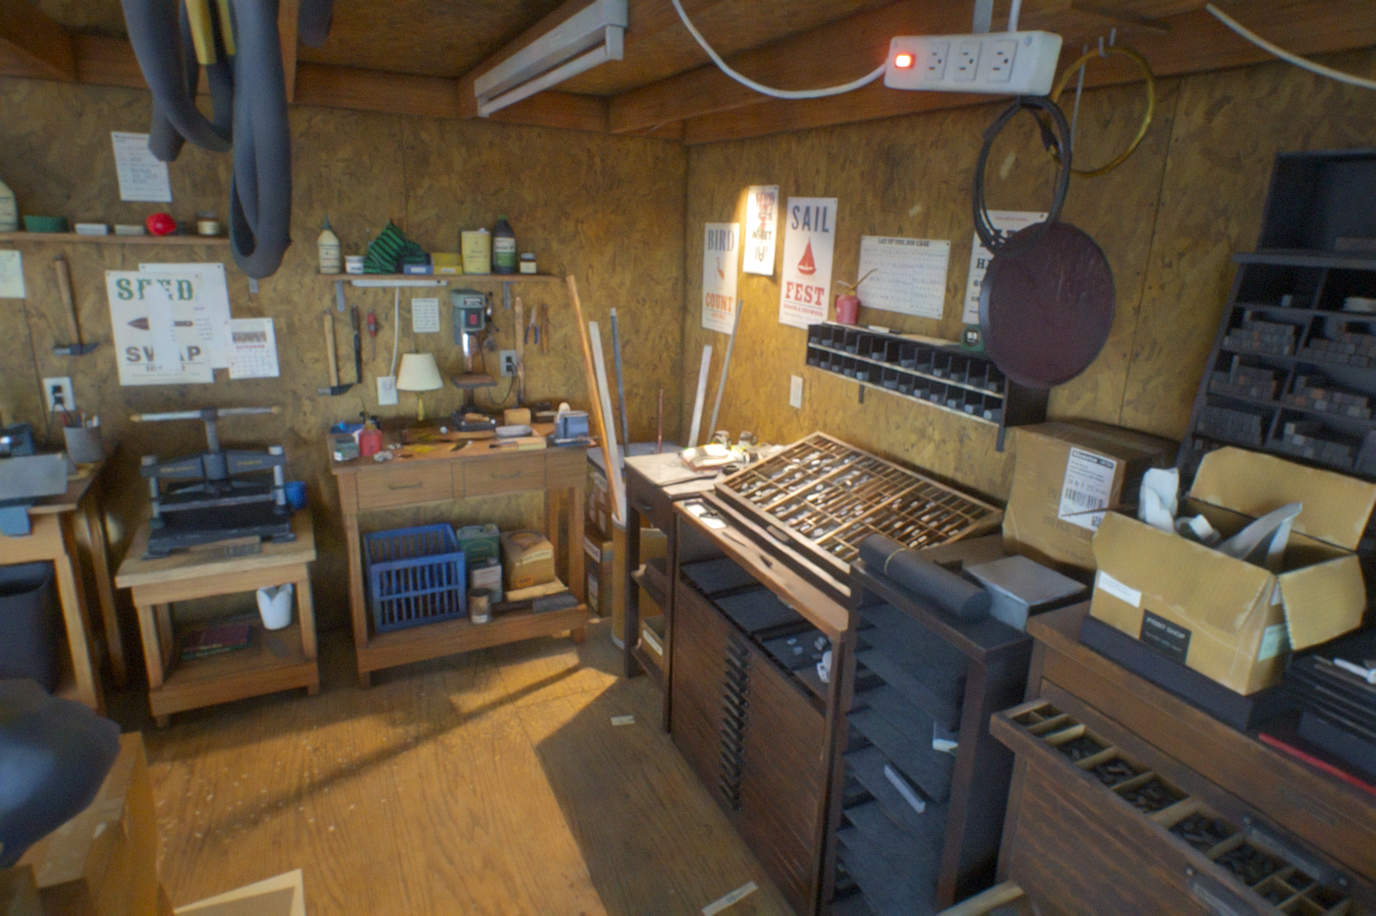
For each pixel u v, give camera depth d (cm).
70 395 275.2
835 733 186.1
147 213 272.8
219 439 299.8
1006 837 148.1
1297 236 140.3
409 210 310.6
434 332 326.3
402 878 213.4
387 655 292.6
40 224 243.8
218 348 292.2
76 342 270.5
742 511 240.4
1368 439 117.9
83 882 72.0
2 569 253.8
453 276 305.2
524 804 242.1
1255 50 144.6
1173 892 118.9
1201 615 107.1
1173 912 119.2
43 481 219.9
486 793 246.0
